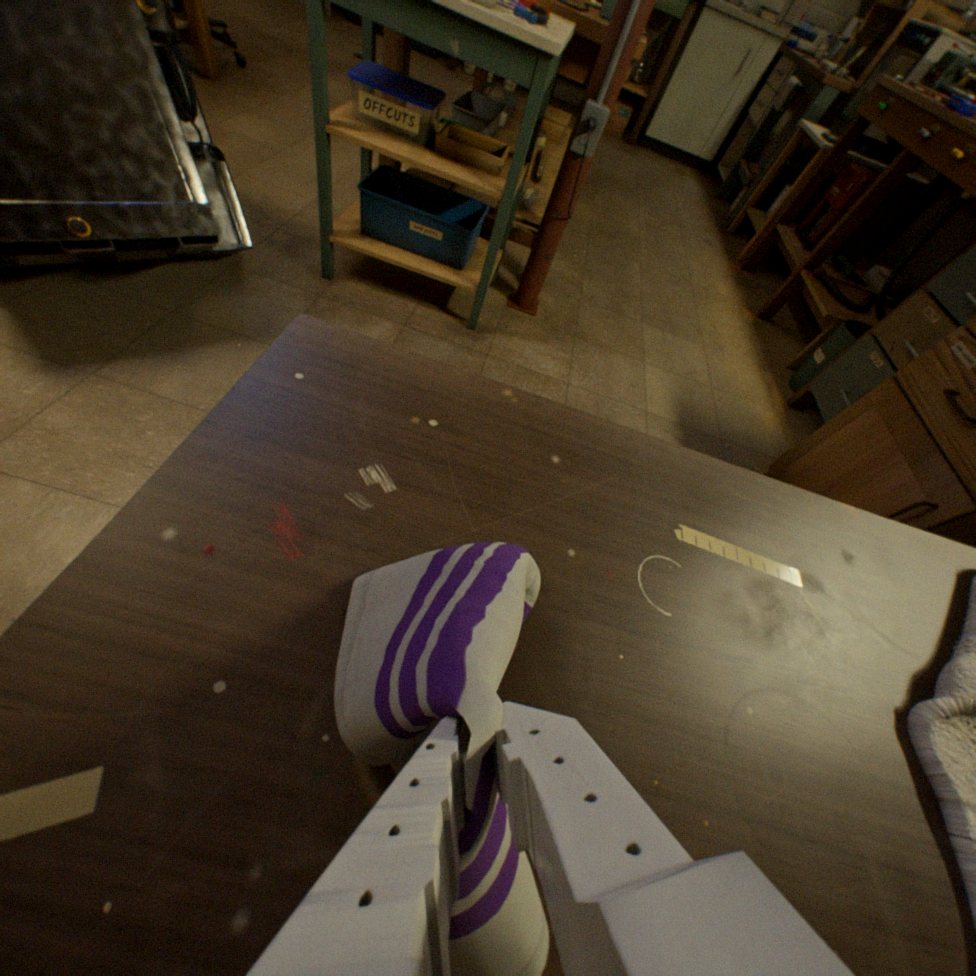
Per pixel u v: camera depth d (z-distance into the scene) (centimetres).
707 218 304.8
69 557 82.2
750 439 162.8
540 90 101.5
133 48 88.3
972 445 89.3
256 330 128.9
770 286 260.1
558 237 150.3
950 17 196.8
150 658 16.1
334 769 15.7
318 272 153.0
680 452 31.2
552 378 152.5
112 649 16.0
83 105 86.7
